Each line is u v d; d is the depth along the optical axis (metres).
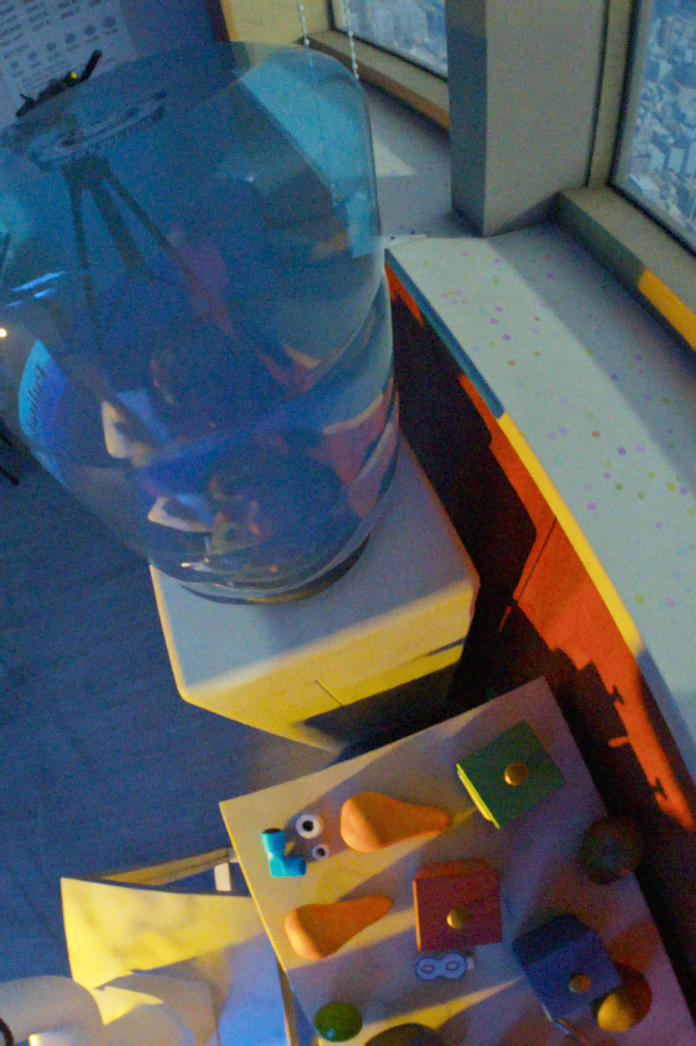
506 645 0.848
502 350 0.502
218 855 1.051
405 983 0.444
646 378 0.470
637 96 0.452
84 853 1.225
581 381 0.475
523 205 0.564
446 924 0.401
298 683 0.585
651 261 0.482
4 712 1.454
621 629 0.384
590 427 0.450
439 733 0.591
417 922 0.406
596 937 0.370
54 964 1.031
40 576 1.686
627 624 0.371
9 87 1.108
